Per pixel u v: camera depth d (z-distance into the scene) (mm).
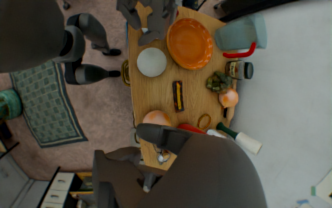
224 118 425
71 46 209
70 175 764
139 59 191
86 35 328
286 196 129
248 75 275
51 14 82
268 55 247
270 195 194
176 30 235
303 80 144
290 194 119
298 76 158
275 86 244
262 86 295
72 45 211
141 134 104
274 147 241
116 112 1037
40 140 650
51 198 367
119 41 865
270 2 150
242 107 399
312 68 111
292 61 168
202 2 461
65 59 213
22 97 471
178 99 293
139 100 256
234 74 312
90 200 680
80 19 226
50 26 91
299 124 160
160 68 201
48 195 375
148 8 198
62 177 682
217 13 396
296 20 110
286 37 164
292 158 163
